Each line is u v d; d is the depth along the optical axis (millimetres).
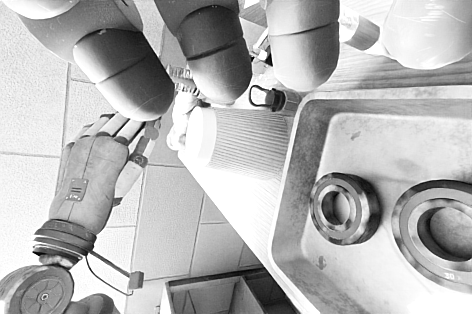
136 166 452
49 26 64
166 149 876
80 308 358
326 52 73
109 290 910
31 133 696
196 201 980
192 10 76
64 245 358
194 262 1047
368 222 175
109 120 500
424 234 149
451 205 132
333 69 79
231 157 279
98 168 413
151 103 82
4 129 668
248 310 1046
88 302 393
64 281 347
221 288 1149
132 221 885
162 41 786
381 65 199
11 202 714
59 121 718
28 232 751
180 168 917
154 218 919
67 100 714
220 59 83
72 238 366
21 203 725
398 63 186
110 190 415
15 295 302
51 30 65
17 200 719
